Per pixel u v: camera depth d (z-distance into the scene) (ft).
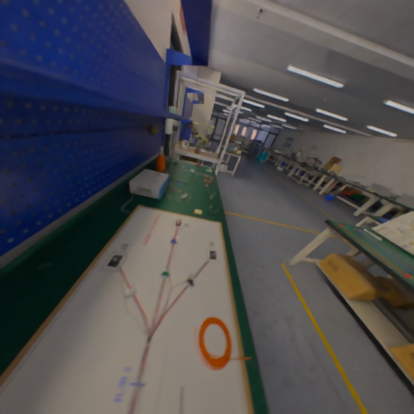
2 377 0.789
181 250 1.837
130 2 2.192
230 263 1.908
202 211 2.852
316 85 9.888
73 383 0.826
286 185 16.806
